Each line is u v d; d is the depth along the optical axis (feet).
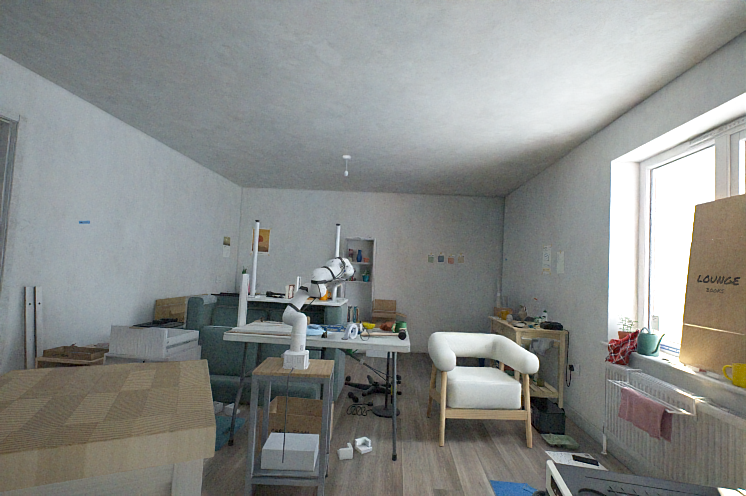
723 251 6.224
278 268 18.328
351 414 9.678
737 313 5.818
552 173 12.275
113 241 10.402
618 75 6.886
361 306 17.857
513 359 8.691
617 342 7.955
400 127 9.908
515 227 15.876
